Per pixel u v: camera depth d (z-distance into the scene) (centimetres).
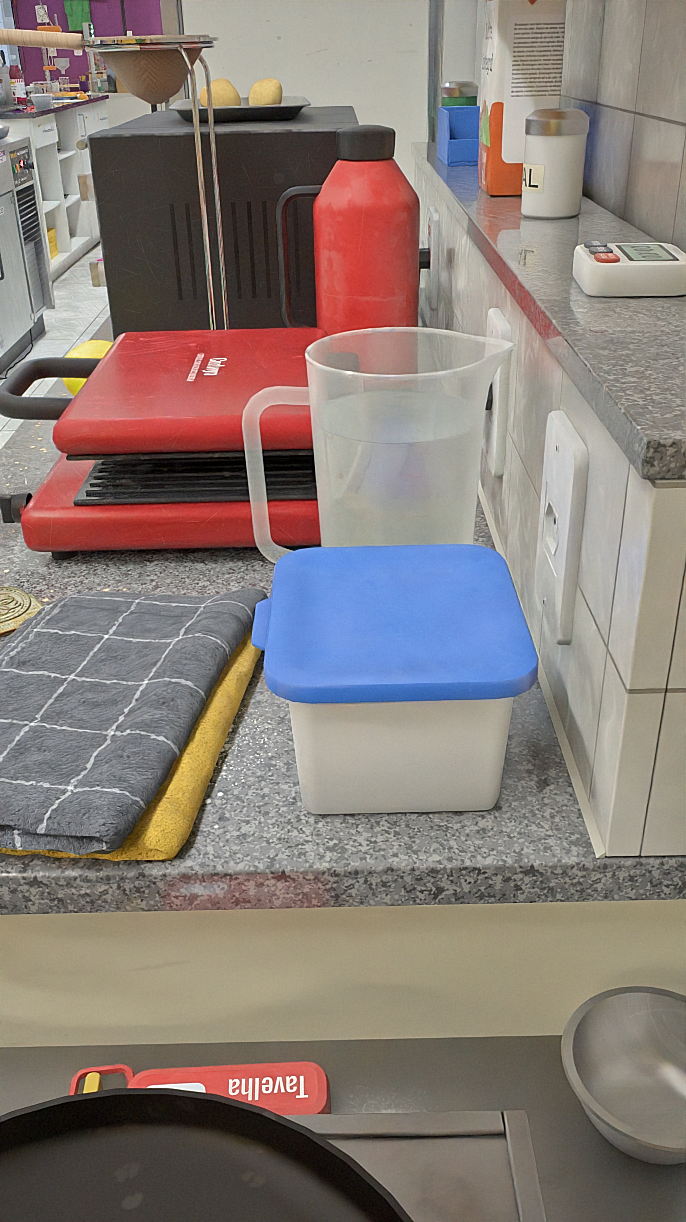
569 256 75.1
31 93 672.8
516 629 53.3
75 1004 59.3
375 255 108.9
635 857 51.9
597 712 52.5
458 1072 52.8
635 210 90.1
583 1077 50.8
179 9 250.6
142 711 58.1
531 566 70.0
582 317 58.9
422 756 52.7
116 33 1082.8
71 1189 35.6
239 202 120.4
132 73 99.8
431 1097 51.6
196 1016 59.9
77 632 66.9
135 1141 36.9
